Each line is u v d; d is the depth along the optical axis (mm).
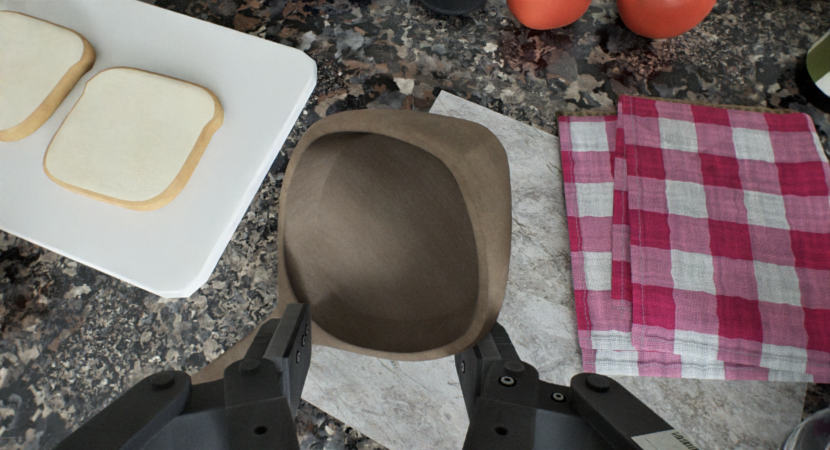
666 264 309
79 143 345
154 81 365
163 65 386
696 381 294
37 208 339
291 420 93
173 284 315
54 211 338
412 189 138
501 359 125
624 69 387
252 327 315
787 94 374
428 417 290
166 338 314
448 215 133
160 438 109
